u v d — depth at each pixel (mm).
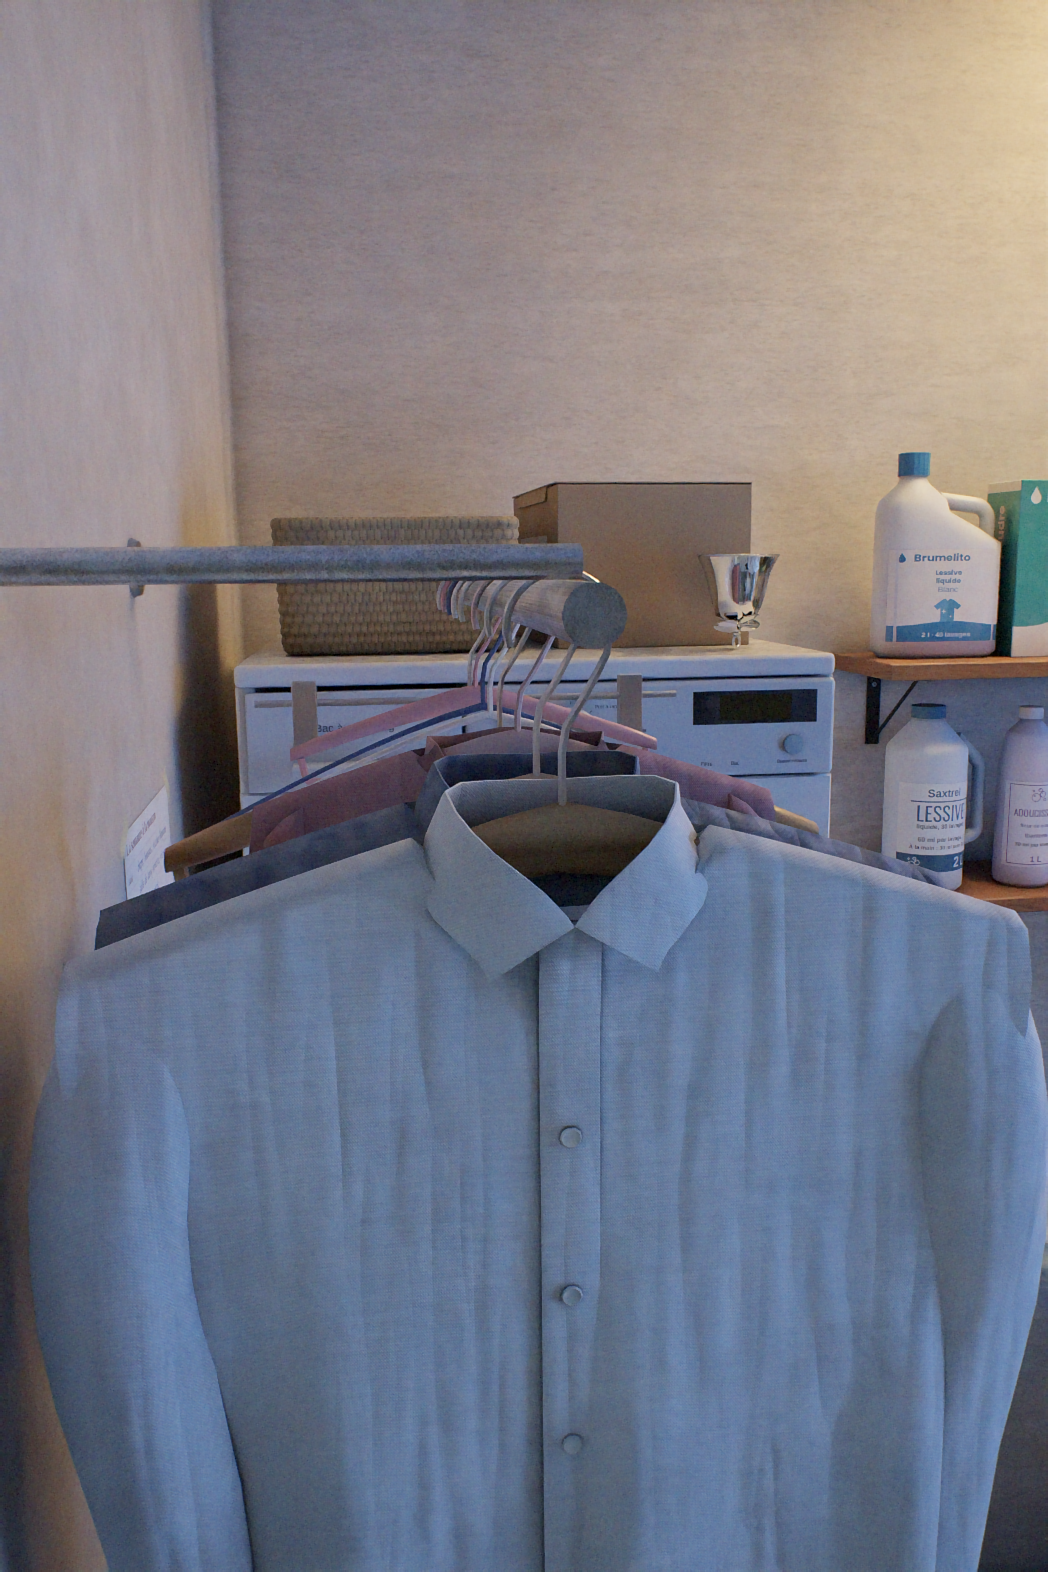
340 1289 558
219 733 1536
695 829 558
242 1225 550
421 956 536
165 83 1265
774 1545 621
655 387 1778
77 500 806
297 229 1676
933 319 1816
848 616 1877
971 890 1793
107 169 944
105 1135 526
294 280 1687
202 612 1413
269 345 1697
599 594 451
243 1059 534
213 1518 572
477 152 1690
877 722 1908
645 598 1344
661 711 1220
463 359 1735
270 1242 552
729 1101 568
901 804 1769
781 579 1852
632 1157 566
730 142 1733
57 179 781
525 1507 597
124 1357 540
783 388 1803
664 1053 560
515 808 562
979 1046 577
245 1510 584
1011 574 1745
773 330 1787
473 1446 583
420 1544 586
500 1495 592
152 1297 541
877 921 562
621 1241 572
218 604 1573
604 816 546
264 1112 540
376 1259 557
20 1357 617
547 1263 570
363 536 1244
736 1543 617
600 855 547
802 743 1242
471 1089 550
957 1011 575
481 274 1719
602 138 1709
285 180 1664
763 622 1860
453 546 469
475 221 1706
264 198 1664
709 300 1767
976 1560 644
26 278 698
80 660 799
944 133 1771
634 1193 569
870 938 563
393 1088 545
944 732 1754
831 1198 587
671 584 1346
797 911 556
